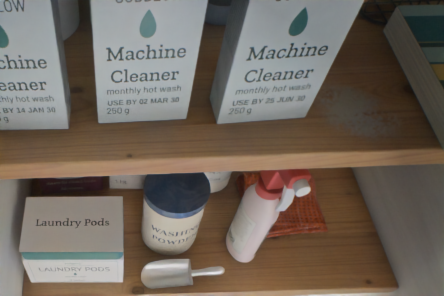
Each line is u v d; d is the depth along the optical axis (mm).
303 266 693
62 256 612
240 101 387
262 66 355
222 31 482
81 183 761
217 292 675
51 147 402
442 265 582
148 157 392
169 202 605
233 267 696
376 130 400
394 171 674
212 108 421
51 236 615
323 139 396
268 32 328
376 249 704
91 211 635
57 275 668
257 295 686
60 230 620
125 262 707
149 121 415
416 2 499
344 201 754
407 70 433
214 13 475
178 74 368
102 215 631
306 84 375
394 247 680
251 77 364
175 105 399
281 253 706
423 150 388
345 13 318
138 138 404
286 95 384
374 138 395
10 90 372
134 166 398
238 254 684
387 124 403
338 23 325
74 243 608
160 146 398
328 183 775
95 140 404
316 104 420
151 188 618
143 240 722
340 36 335
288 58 350
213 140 400
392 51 456
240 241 657
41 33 324
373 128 401
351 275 682
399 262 669
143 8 315
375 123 403
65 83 385
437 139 392
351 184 773
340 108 414
